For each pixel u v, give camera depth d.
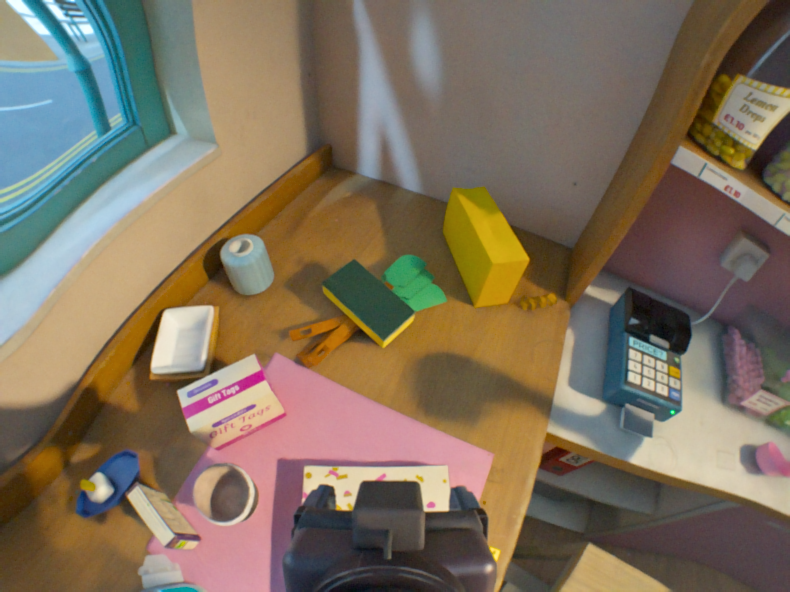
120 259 0.437
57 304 0.340
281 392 0.489
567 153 0.603
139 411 0.439
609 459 0.491
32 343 0.306
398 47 0.583
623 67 0.449
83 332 0.400
